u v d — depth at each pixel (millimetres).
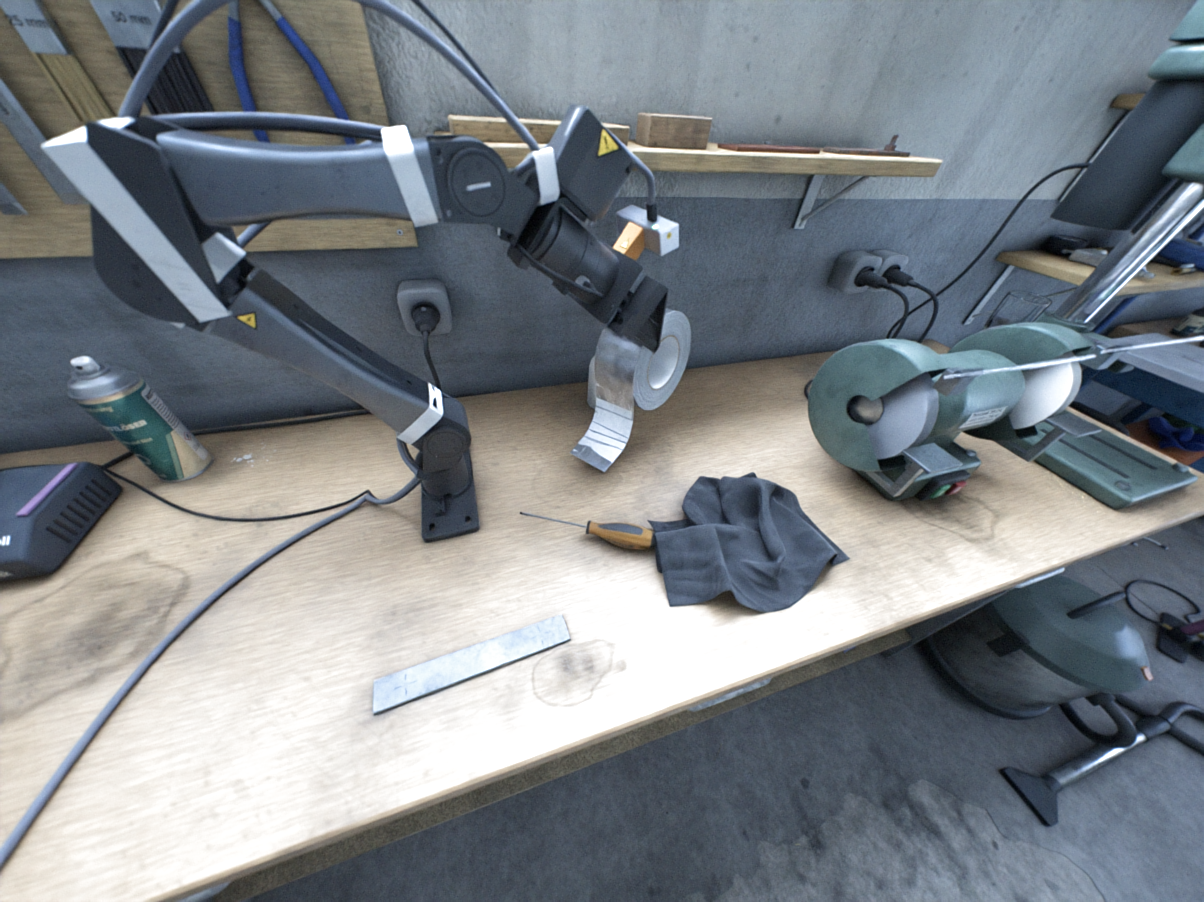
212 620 413
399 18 259
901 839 962
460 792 340
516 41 448
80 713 348
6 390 533
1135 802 1038
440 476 508
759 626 439
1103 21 628
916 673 1252
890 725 1141
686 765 1047
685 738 1091
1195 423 1218
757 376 853
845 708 1167
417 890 859
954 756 1093
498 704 370
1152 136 540
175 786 316
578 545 506
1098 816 1013
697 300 763
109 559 458
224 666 381
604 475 603
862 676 1237
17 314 484
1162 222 560
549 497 564
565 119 331
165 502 518
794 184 663
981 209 817
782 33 519
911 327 1016
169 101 384
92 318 508
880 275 794
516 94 479
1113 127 776
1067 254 906
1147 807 1032
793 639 430
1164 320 1369
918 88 615
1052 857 952
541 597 451
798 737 1107
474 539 505
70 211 423
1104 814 1016
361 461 598
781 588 471
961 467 577
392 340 642
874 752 1090
